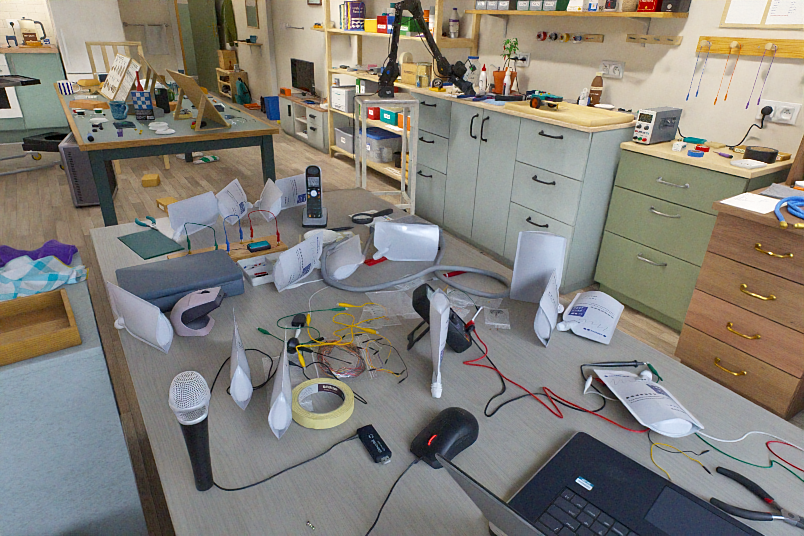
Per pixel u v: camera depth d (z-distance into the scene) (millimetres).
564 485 749
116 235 1553
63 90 3820
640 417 852
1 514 1168
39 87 5375
